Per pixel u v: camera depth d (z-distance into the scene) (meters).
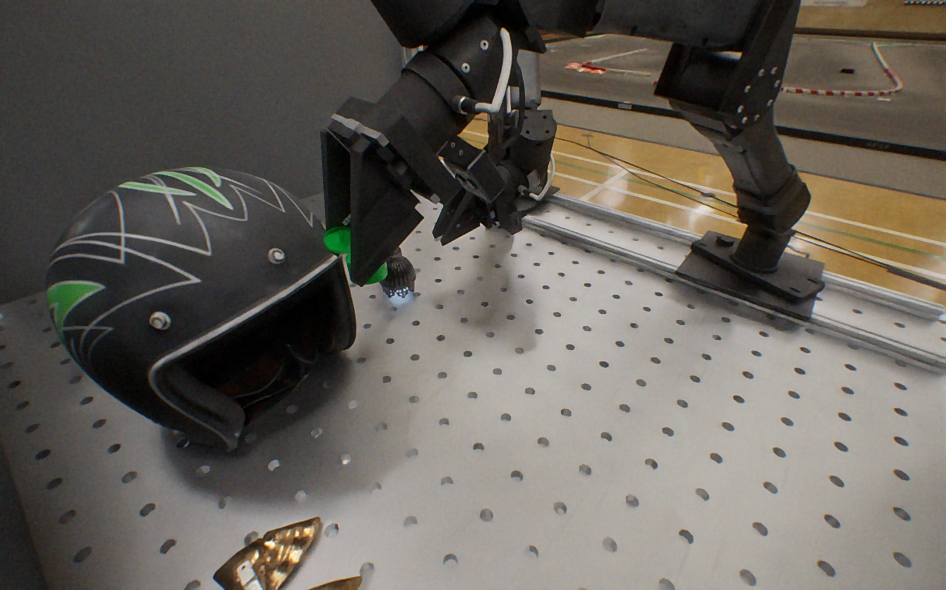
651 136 3.946
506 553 0.357
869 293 0.642
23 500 0.393
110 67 0.626
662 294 0.660
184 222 0.318
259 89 0.797
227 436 0.383
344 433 0.453
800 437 0.450
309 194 0.966
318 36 0.844
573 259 0.745
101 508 0.388
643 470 0.419
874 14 12.005
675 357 0.547
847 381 0.514
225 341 0.528
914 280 2.002
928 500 0.394
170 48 0.672
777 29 0.365
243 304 0.324
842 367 0.533
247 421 0.461
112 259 0.306
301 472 0.417
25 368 0.530
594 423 0.464
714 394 0.497
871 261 2.145
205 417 0.363
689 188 2.929
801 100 5.232
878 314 0.620
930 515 0.383
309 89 0.871
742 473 0.416
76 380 0.521
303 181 0.941
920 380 0.515
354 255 0.293
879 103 5.099
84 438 0.448
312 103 0.888
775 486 0.406
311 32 0.830
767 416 0.472
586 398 0.492
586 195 2.825
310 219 0.401
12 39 0.544
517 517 0.381
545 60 8.143
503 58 0.271
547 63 7.814
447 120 0.295
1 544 0.316
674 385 0.509
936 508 0.388
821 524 0.377
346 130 0.273
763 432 0.455
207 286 0.313
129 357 0.320
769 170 0.505
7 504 0.366
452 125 0.301
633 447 0.440
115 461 0.426
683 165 3.312
